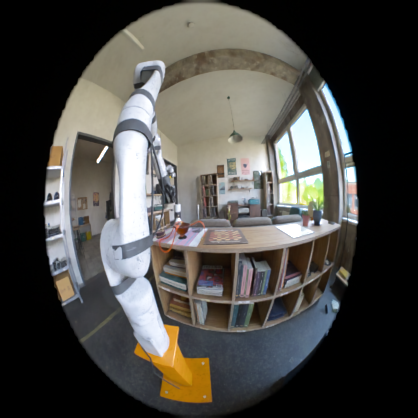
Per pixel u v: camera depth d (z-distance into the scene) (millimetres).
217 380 220
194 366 344
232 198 4042
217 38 502
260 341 425
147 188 2670
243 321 589
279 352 215
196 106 2291
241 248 528
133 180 136
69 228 435
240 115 2548
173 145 4176
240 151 3782
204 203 4024
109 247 107
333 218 457
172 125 2978
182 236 755
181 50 729
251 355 342
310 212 832
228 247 564
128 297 126
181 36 445
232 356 395
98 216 3205
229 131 3514
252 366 244
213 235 777
